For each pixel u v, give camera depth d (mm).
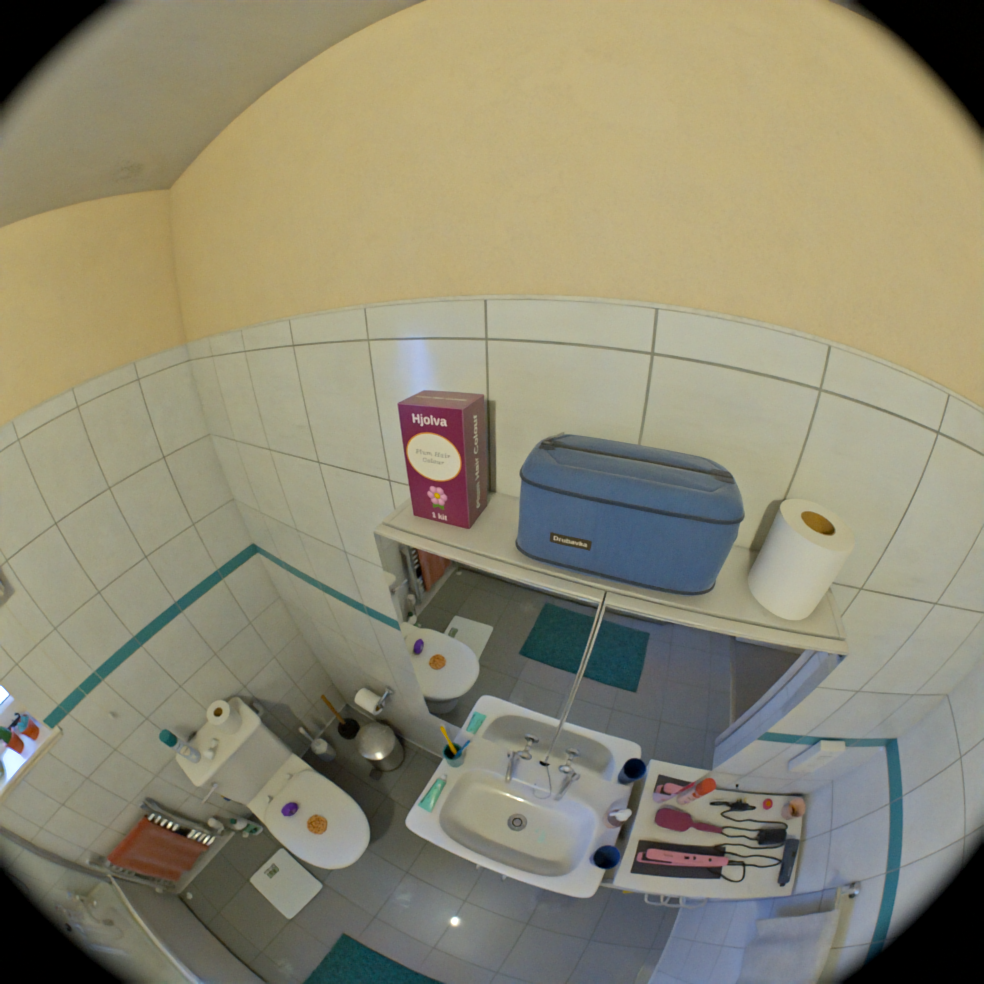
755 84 128
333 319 508
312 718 1565
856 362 228
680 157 223
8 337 276
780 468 325
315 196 409
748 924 302
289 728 1408
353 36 224
